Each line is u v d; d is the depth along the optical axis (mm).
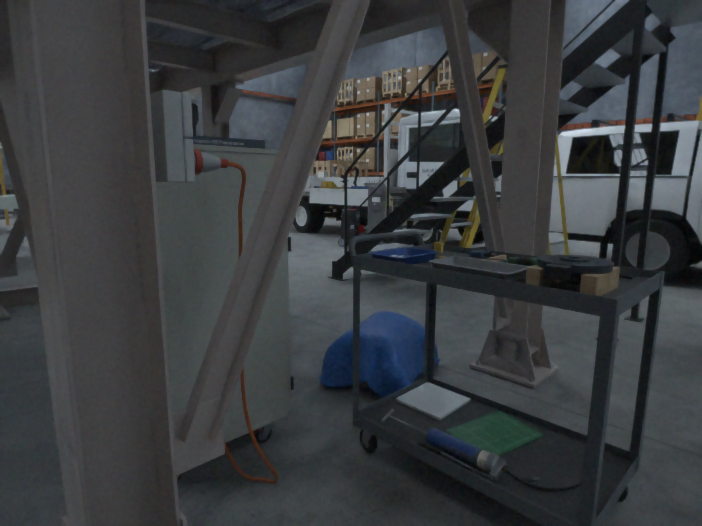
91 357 1033
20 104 942
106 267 1032
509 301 2475
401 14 2960
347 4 1432
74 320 999
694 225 4631
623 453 1571
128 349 1090
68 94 937
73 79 939
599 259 1301
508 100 2415
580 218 5484
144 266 1072
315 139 1386
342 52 1439
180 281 1521
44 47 897
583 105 3779
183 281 1529
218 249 1606
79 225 982
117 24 984
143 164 1003
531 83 2318
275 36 3899
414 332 2577
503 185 2493
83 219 986
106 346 1053
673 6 2897
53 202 860
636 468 1520
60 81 924
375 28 3129
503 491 1363
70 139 950
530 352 2492
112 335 1060
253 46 3815
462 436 1689
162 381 1077
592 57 3063
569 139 5635
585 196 5407
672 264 4839
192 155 1094
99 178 998
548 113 2463
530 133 2352
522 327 2511
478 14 2580
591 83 3538
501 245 2307
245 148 1626
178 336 1541
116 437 1095
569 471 1486
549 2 2207
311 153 1376
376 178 10663
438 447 1592
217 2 3414
